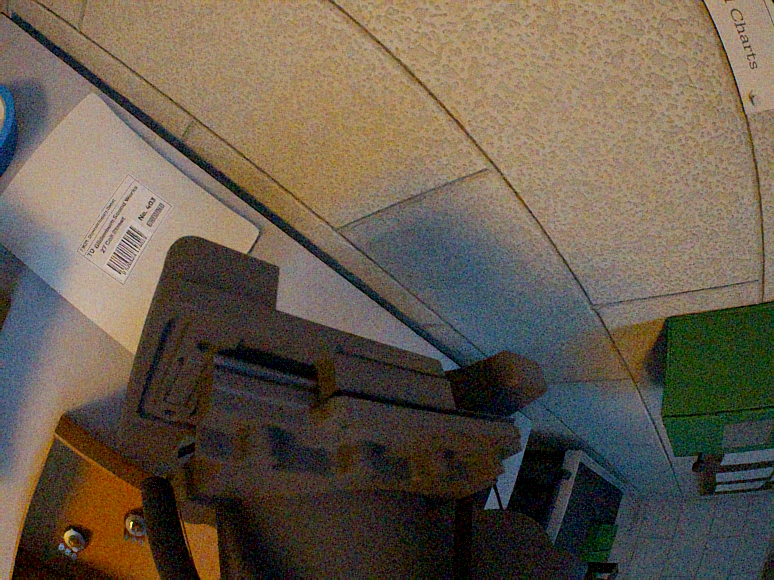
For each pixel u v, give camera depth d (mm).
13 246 237
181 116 353
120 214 306
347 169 355
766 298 243
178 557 57
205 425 61
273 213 463
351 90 273
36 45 237
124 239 307
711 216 222
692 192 217
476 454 92
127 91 334
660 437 653
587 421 701
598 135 225
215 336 62
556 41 181
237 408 59
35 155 251
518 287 416
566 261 349
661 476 951
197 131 369
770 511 803
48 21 235
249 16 229
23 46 224
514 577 122
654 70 161
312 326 70
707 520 1098
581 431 769
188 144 393
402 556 74
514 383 107
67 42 269
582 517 837
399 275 485
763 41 87
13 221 236
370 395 71
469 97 244
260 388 64
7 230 232
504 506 647
